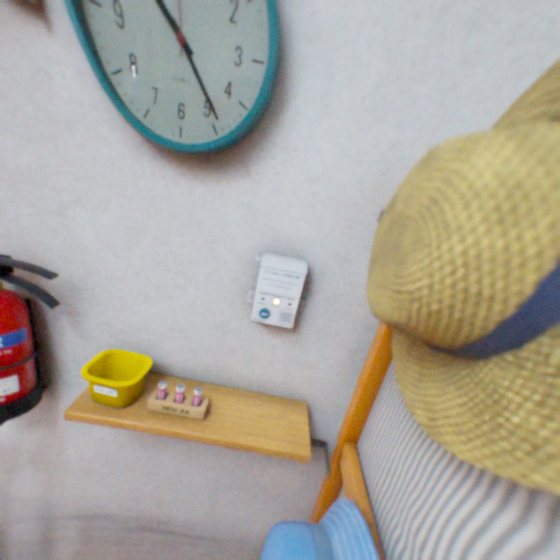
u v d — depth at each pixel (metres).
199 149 0.428
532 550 0.258
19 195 0.515
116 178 0.493
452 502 0.319
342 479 0.566
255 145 0.460
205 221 0.510
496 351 0.224
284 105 0.438
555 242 0.181
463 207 0.188
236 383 0.641
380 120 0.438
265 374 0.627
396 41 0.407
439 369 0.286
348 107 0.434
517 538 0.265
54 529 0.853
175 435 0.530
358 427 0.565
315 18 0.403
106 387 0.525
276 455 0.533
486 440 0.230
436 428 0.277
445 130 0.439
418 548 0.358
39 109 0.466
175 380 0.632
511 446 0.214
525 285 0.188
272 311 0.528
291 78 0.426
